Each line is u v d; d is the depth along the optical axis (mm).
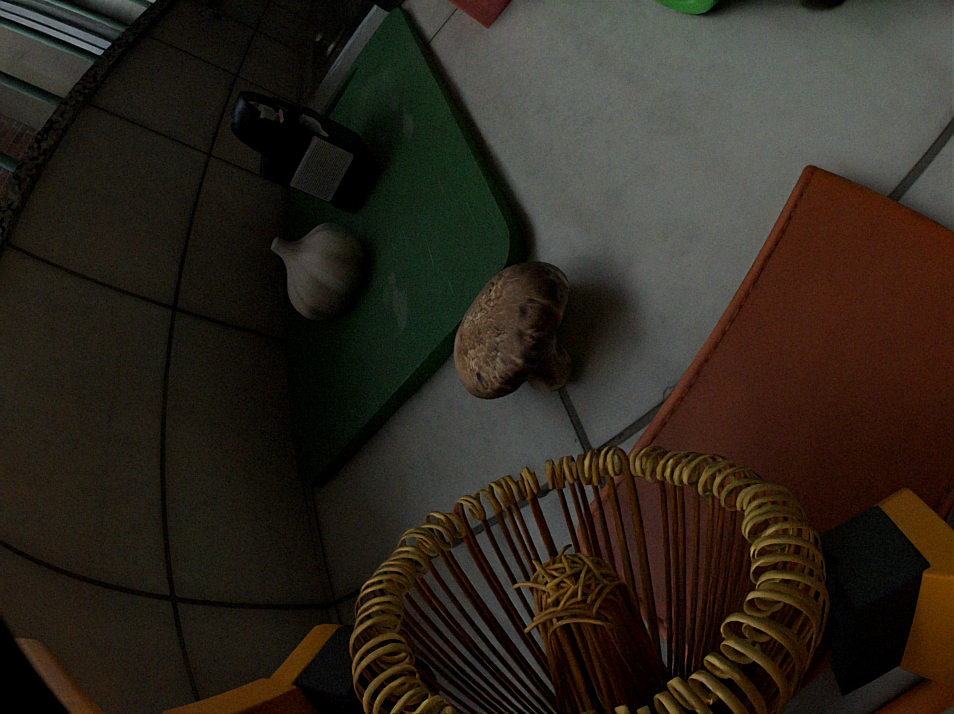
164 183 336
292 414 288
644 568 71
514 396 176
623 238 161
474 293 190
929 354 72
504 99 233
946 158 89
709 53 155
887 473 70
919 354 73
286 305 345
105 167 285
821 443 82
